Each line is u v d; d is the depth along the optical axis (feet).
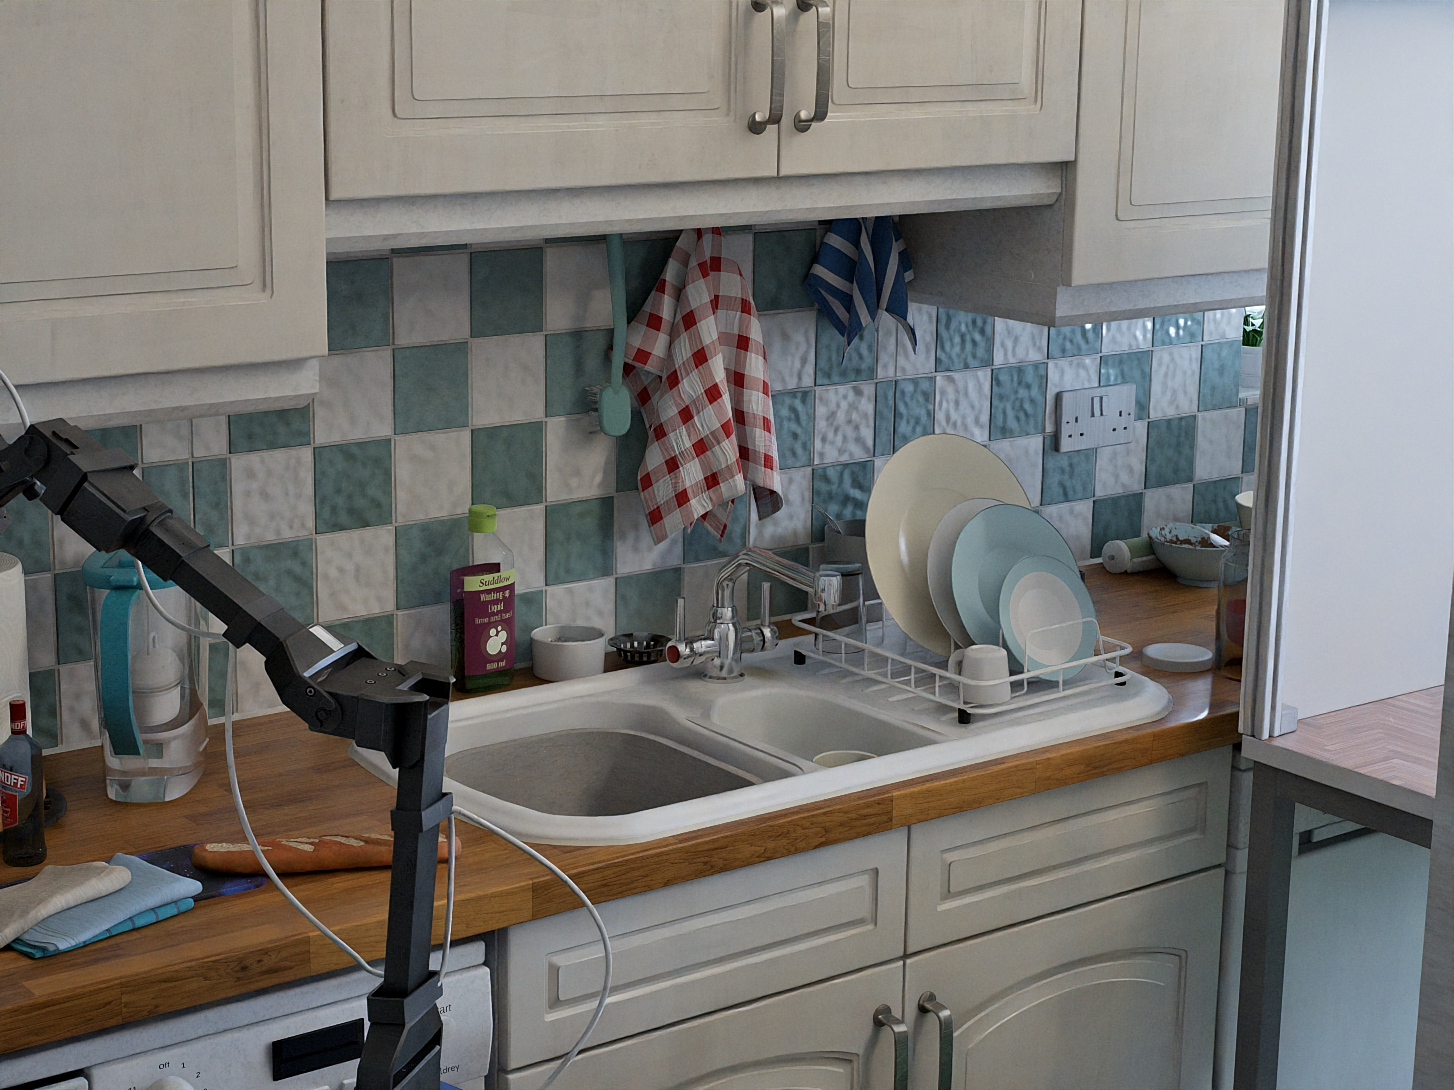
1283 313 9.099
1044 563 9.832
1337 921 10.439
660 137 8.850
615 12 8.644
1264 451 9.247
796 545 10.933
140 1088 7.251
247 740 9.195
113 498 6.263
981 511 9.860
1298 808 10.129
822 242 10.625
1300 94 8.920
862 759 9.479
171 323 7.881
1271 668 9.380
